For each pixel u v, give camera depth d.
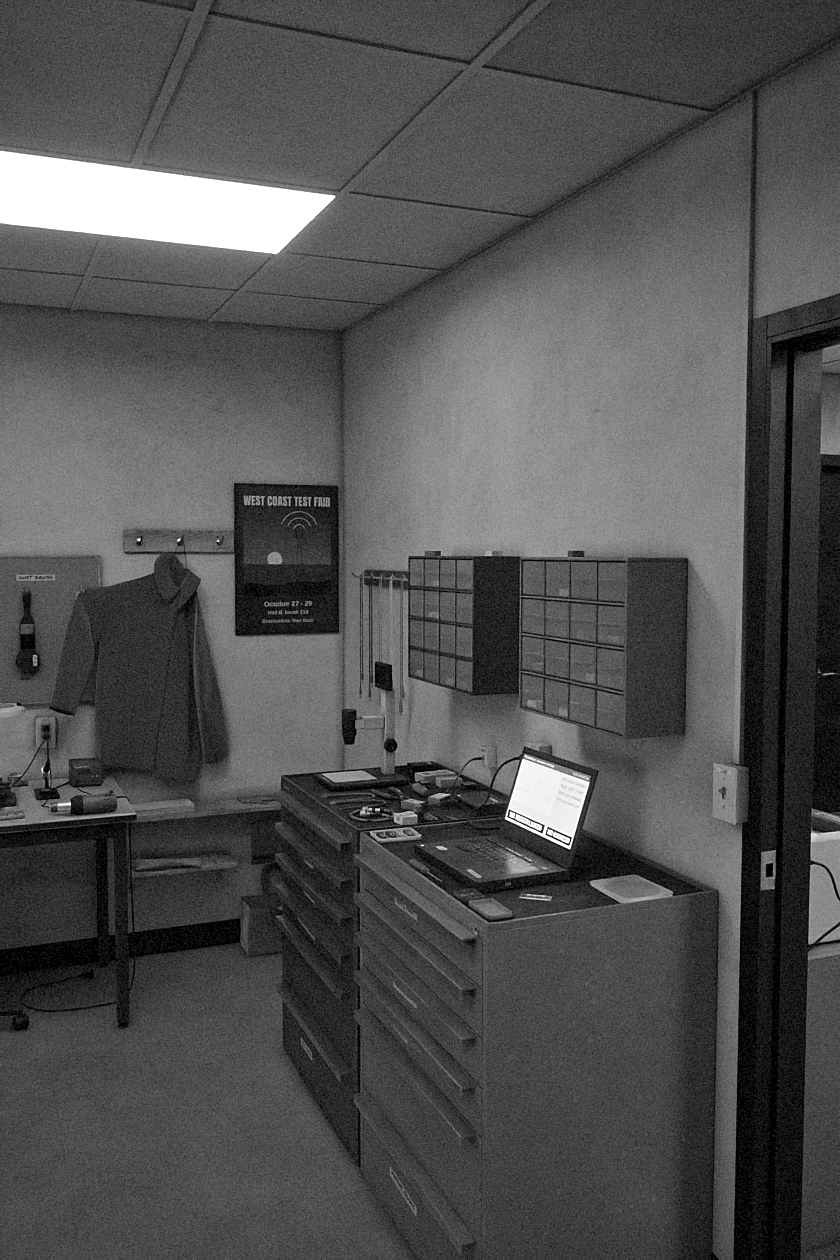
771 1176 2.267
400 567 4.031
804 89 2.048
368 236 3.191
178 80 2.137
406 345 3.926
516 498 3.164
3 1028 3.739
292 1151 2.974
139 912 4.402
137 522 4.308
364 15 1.879
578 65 2.069
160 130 2.391
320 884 3.168
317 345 4.550
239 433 4.445
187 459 4.369
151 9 1.848
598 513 2.753
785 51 2.010
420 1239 2.490
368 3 1.838
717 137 2.286
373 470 4.276
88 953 4.329
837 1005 2.542
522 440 3.121
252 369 4.450
